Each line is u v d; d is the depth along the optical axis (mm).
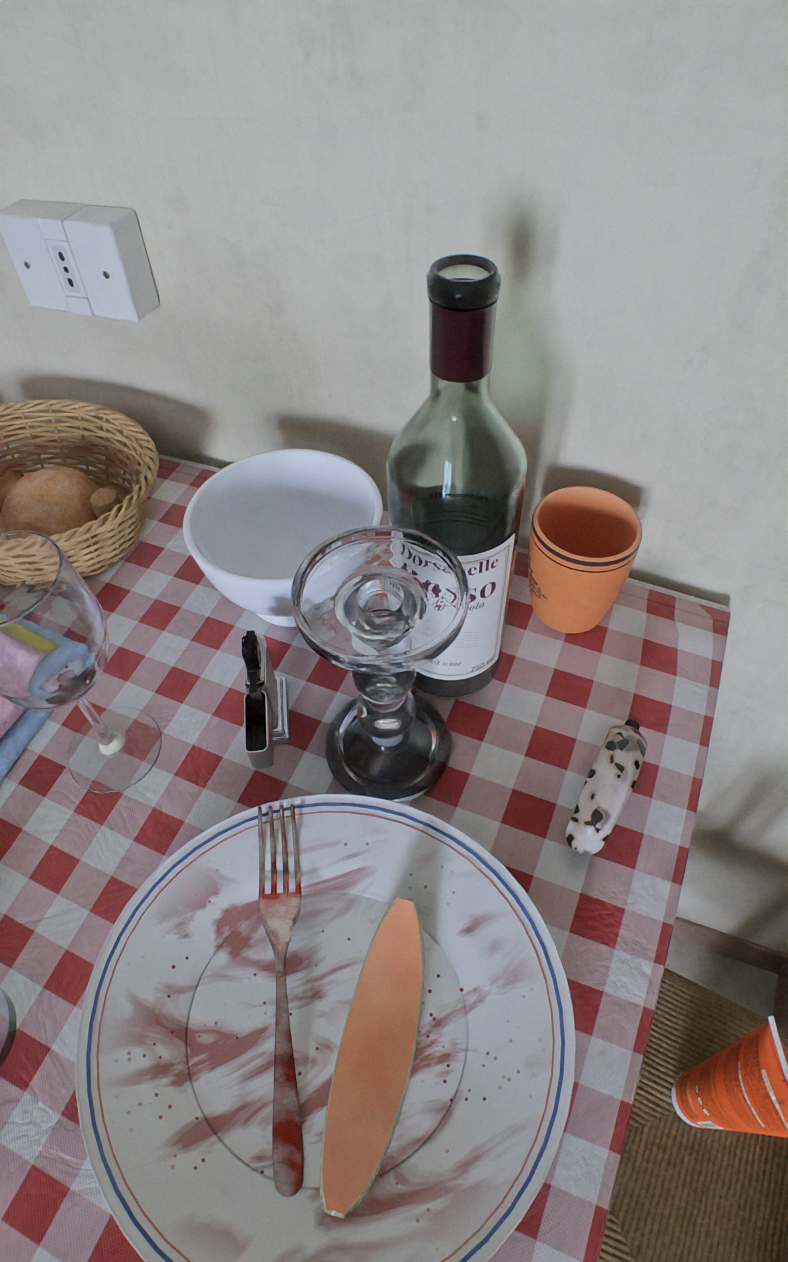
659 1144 580
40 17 408
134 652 530
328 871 415
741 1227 539
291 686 507
